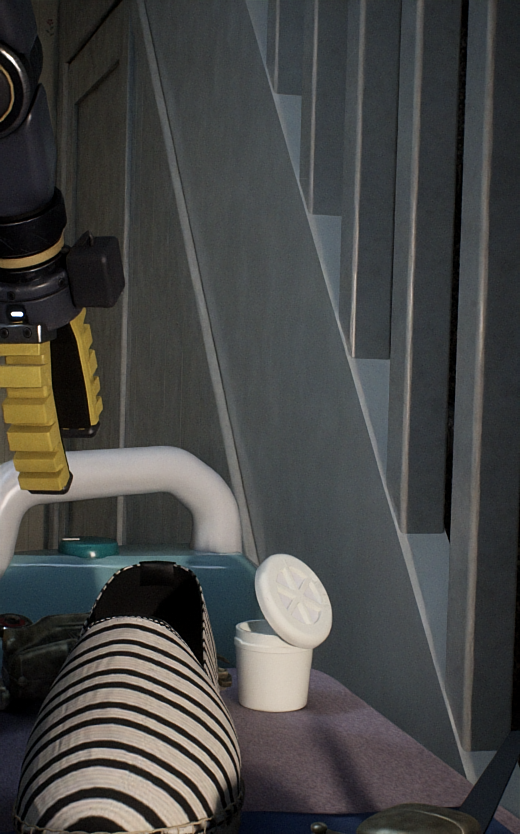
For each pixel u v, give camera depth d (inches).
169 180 63.68
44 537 106.34
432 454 37.39
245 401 52.18
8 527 37.16
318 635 32.53
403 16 37.59
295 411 46.15
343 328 41.91
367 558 39.40
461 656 33.36
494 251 32.77
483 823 22.44
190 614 30.53
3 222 26.97
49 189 27.17
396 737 31.02
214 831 22.43
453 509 33.94
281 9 49.31
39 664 31.43
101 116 86.59
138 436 71.59
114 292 27.79
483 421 32.92
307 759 29.17
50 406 28.19
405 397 37.14
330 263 43.97
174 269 63.88
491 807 22.64
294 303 46.43
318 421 43.81
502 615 33.31
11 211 26.93
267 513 49.14
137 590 30.63
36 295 27.50
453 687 33.78
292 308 46.64
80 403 30.44
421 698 35.48
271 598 32.15
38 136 26.35
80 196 94.53
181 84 63.60
